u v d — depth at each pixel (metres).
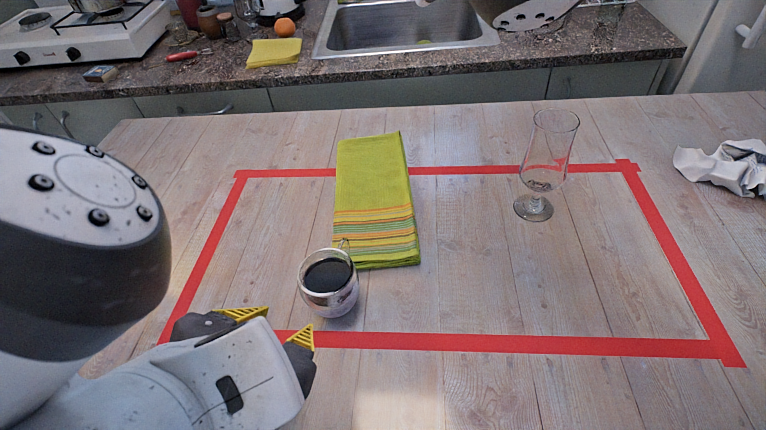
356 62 1.088
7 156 0.140
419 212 0.742
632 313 0.566
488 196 0.753
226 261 0.707
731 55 0.952
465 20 1.386
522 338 0.557
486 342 0.558
